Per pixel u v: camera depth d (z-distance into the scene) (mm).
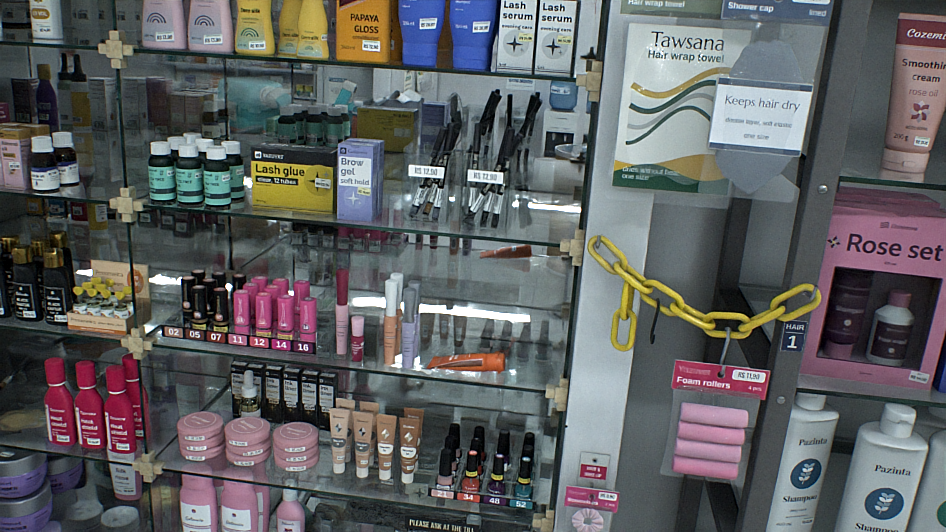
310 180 1031
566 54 919
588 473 1040
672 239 1271
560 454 1154
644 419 1371
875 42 1143
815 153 813
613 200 931
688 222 1260
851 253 882
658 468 1395
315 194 1035
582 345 990
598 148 916
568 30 910
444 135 984
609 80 892
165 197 1048
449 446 1152
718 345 1273
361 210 1012
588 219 943
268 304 1083
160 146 1030
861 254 880
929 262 867
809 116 1186
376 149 1004
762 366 964
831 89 792
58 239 1187
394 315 1054
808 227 836
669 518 1421
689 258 1276
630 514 1430
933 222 854
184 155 1028
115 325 1111
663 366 1337
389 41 964
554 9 905
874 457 939
